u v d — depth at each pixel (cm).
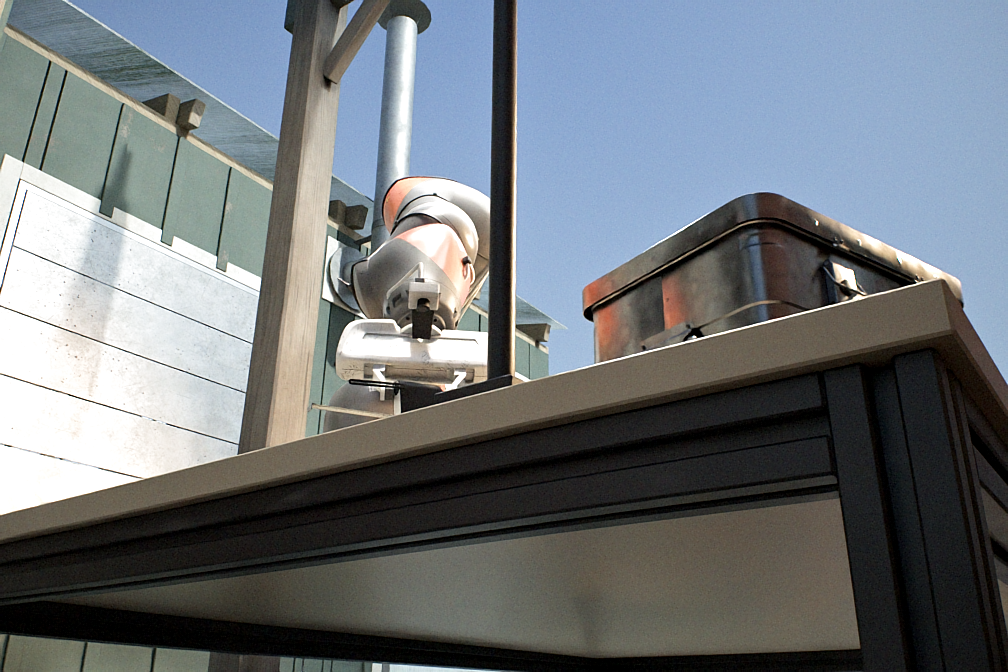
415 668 317.6
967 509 33.7
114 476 233.8
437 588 107.7
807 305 90.5
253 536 59.0
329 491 55.9
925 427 35.4
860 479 36.3
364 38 218.1
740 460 39.7
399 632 165.1
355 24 217.9
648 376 42.9
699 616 134.4
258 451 60.1
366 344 105.5
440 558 87.1
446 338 108.8
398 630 161.2
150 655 232.5
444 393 52.5
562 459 46.3
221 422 266.1
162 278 260.1
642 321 102.8
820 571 92.1
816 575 94.7
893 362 37.0
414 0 358.9
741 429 41.1
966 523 33.4
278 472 58.1
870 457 36.3
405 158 334.7
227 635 146.6
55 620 124.6
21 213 228.1
